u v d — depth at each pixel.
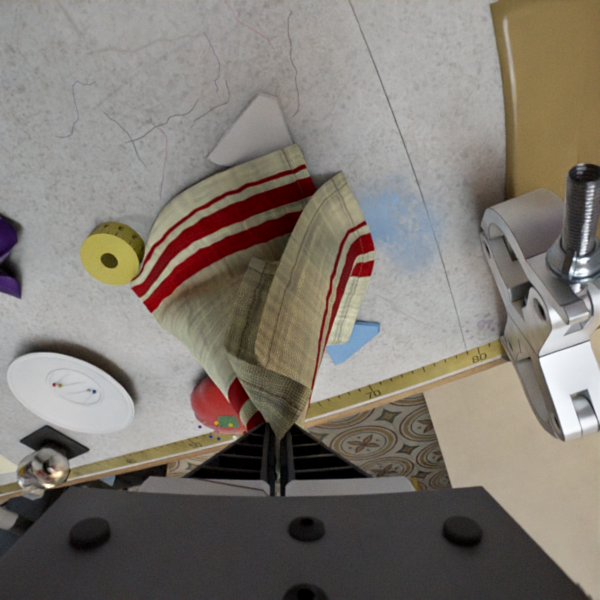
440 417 1.484
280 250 0.246
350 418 1.874
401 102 0.189
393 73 0.180
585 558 0.926
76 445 0.399
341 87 0.184
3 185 0.211
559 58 0.171
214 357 0.176
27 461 0.363
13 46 0.164
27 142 0.196
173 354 0.308
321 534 0.055
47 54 0.168
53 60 0.170
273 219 0.232
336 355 0.304
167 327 0.236
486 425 1.363
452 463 1.324
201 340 0.190
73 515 0.056
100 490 0.065
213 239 0.240
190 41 0.169
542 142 0.199
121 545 0.051
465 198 0.224
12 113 0.185
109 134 0.196
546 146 0.201
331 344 0.289
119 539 0.052
